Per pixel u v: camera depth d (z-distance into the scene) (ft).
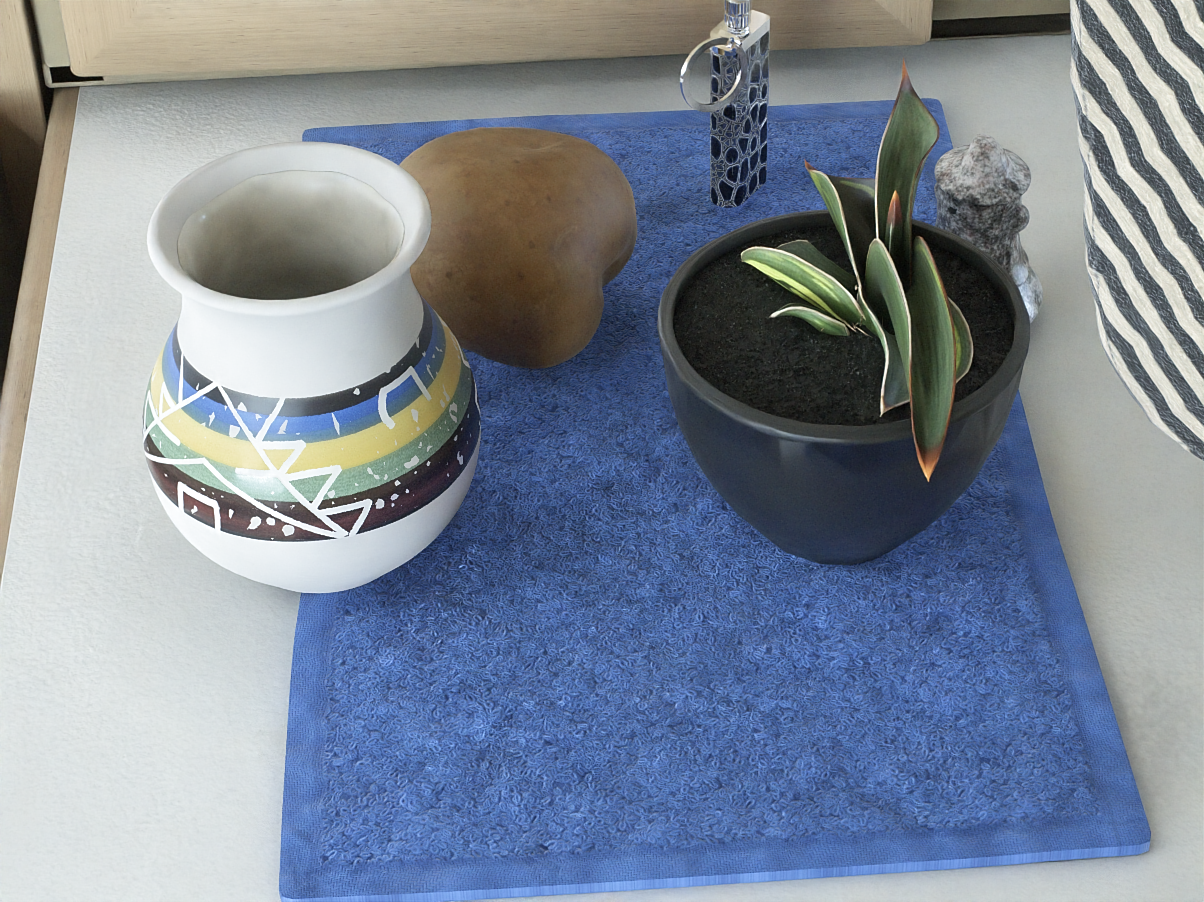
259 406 2.541
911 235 2.600
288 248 2.686
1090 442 2.909
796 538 2.658
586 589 2.739
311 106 3.435
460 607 2.724
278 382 2.529
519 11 3.347
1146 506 2.831
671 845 2.483
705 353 2.620
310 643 2.690
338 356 2.526
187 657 2.701
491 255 2.845
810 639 2.677
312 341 2.506
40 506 2.877
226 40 3.364
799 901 2.447
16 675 2.688
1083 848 2.465
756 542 2.783
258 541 2.594
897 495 2.576
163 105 3.445
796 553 2.738
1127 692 2.631
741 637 2.682
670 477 2.862
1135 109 2.117
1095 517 2.820
